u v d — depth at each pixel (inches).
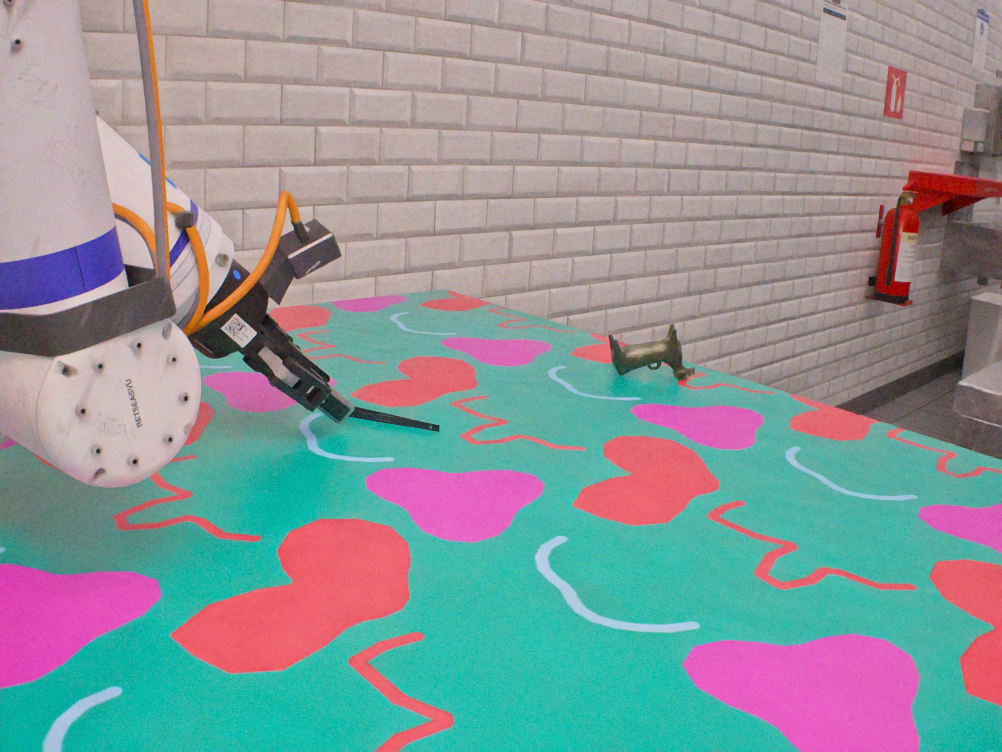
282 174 62.66
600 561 22.34
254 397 32.92
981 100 159.40
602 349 43.03
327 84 63.27
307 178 64.20
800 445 31.49
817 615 20.14
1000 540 24.32
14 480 24.17
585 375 38.51
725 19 95.53
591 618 19.68
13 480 24.17
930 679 17.58
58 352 16.39
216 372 35.61
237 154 59.74
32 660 16.25
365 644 18.12
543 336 44.80
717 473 28.50
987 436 38.89
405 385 35.55
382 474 26.82
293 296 65.94
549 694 16.88
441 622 19.16
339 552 21.90
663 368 40.41
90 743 14.20
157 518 22.81
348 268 68.84
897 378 161.00
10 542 20.69
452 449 29.18
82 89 16.54
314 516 23.74
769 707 16.67
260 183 61.60
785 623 19.76
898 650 18.69
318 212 65.63
